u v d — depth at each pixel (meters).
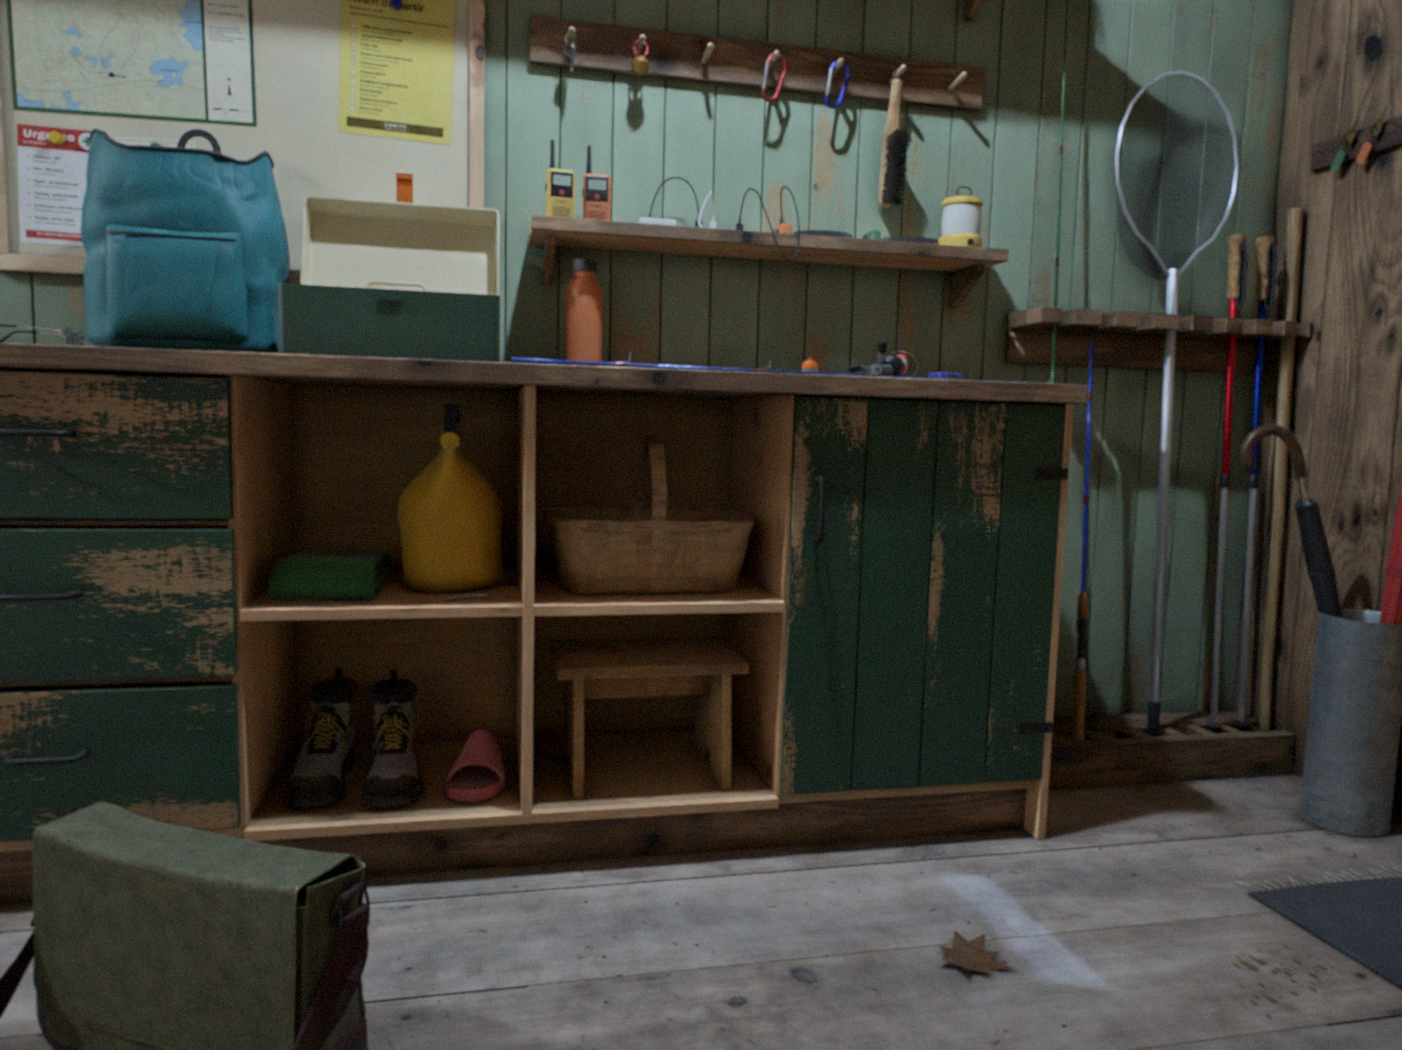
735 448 2.121
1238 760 2.295
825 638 1.777
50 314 1.847
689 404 2.119
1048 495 1.844
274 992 1.075
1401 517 1.916
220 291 1.649
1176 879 1.767
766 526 1.879
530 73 1.987
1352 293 2.182
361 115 1.916
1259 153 2.370
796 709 1.780
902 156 2.082
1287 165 2.363
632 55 2.009
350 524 1.994
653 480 1.752
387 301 1.622
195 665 1.549
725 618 2.190
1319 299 2.270
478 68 1.947
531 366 1.588
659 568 1.777
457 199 1.973
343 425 1.970
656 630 2.158
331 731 1.801
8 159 1.796
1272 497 2.404
